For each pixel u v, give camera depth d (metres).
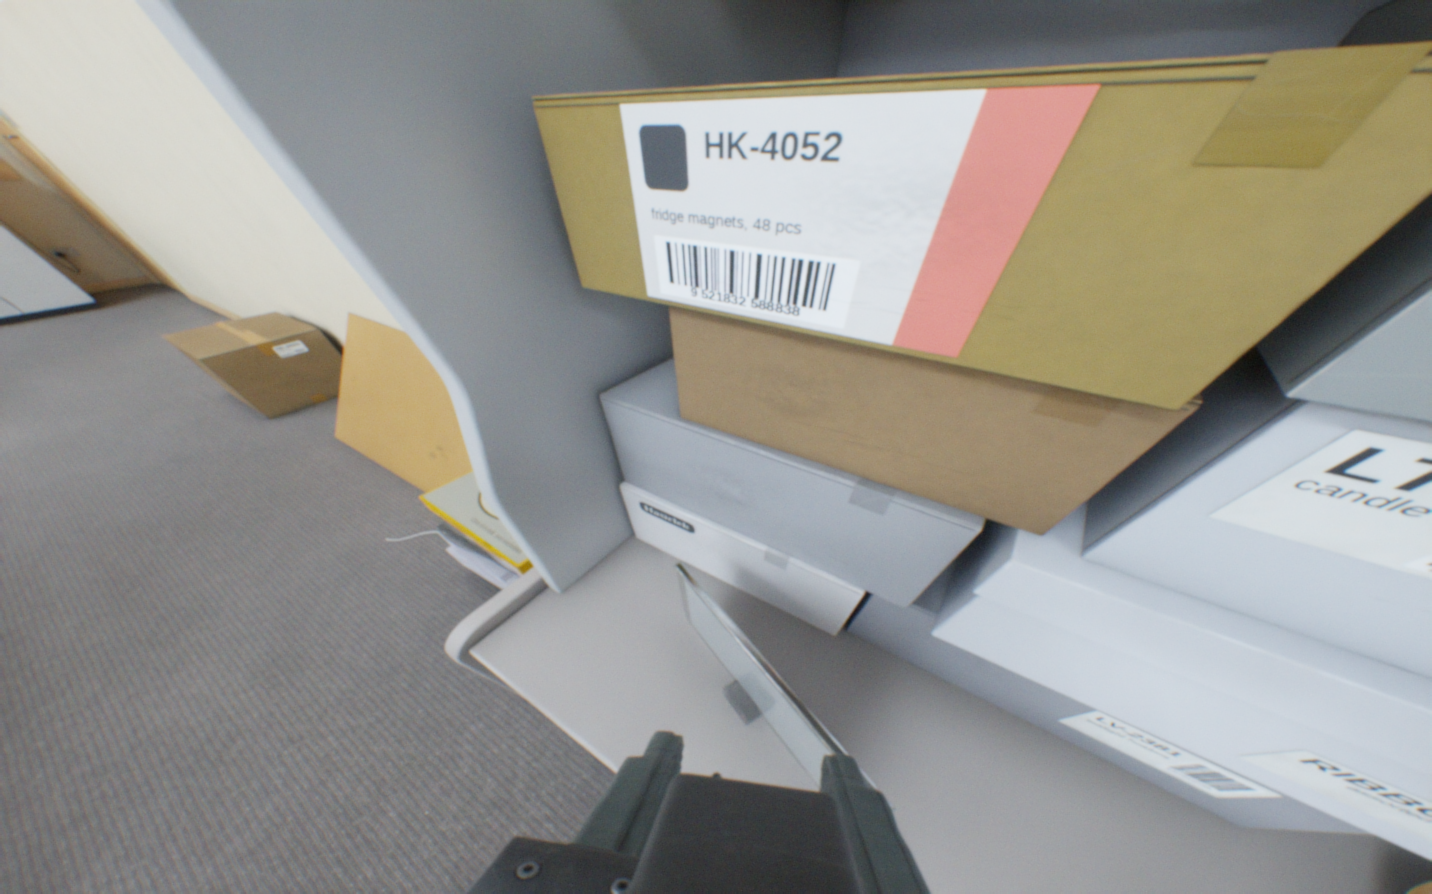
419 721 0.841
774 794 0.080
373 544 1.202
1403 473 0.112
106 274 3.131
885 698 0.326
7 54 1.482
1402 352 0.092
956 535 0.210
